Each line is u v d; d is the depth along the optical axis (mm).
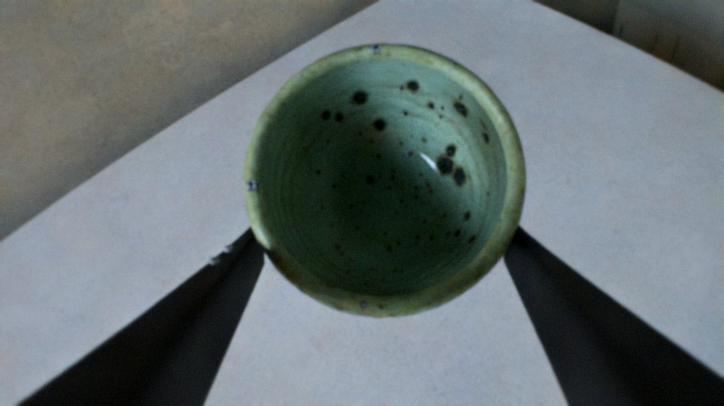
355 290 139
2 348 528
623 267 485
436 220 177
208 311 105
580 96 646
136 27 713
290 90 143
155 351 83
